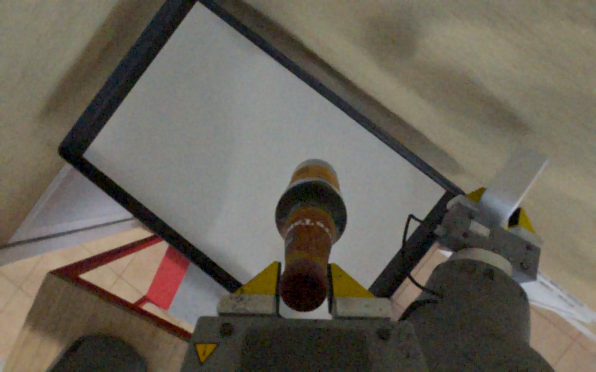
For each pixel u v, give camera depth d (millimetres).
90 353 670
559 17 227
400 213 644
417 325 304
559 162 389
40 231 925
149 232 1547
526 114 350
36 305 730
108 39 699
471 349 242
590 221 470
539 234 683
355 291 177
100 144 677
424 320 304
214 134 664
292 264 177
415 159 631
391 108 623
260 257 659
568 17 222
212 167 664
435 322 294
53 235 1003
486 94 368
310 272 168
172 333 719
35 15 542
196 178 666
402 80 484
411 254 645
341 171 650
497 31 276
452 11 291
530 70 290
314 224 225
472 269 322
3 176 703
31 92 628
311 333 133
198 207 666
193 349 136
